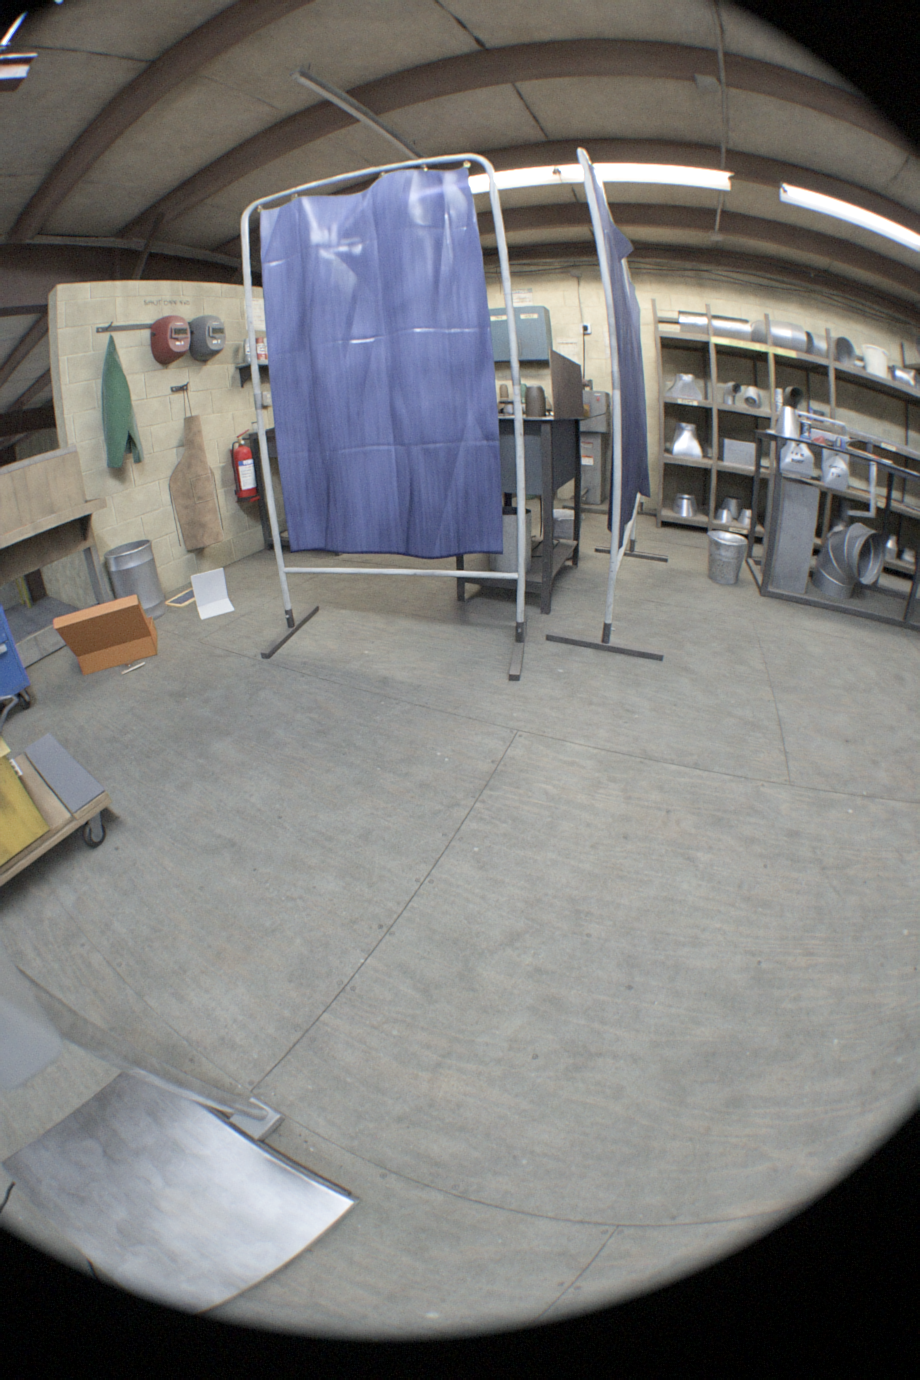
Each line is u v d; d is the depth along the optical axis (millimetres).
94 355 2028
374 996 702
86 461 2200
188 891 935
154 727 1557
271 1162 327
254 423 3100
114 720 1603
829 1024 328
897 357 1751
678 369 3297
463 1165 354
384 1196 302
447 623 2129
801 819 843
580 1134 367
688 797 1040
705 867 830
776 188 1125
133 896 903
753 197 1372
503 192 2362
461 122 1486
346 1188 318
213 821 1152
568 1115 411
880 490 2476
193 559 3031
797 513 1939
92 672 1964
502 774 1248
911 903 427
